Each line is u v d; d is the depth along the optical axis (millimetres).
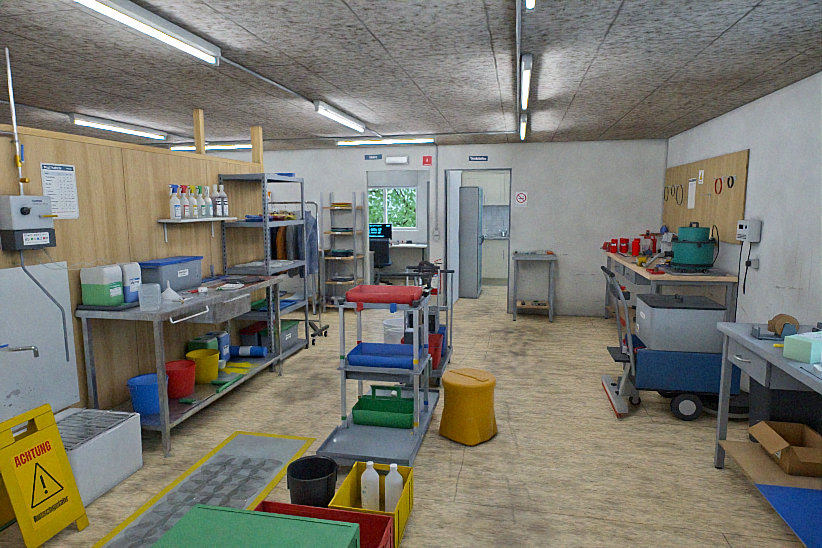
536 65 3049
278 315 4562
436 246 7315
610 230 6796
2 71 3110
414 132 5847
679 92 3818
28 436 2310
